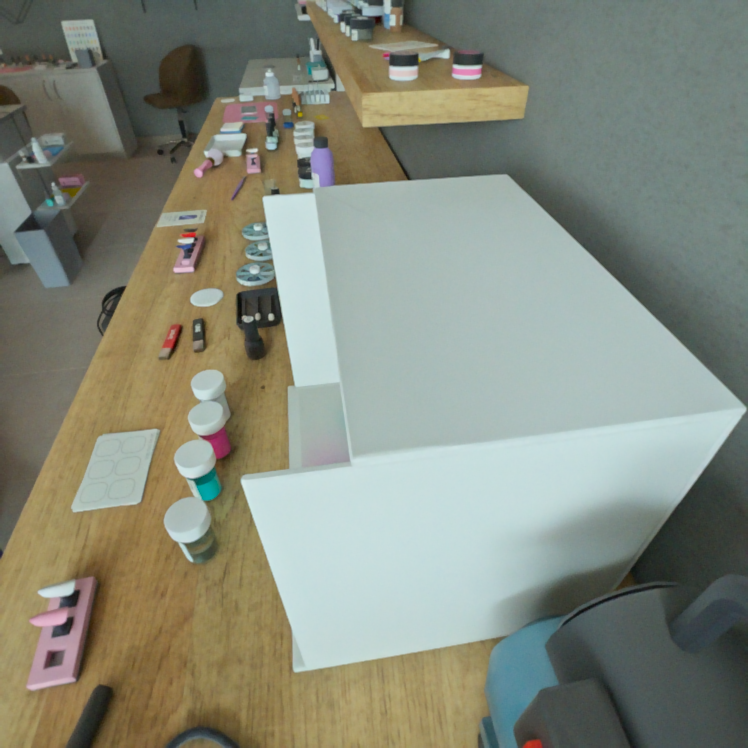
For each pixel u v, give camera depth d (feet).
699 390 0.798
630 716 0.609
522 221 1.310
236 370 2.177
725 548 1.116
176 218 3.457
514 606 1.174
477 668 1.252
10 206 8.642
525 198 1.433
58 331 7.715
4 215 8.727
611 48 1.321
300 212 1.559
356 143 4.785
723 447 1.093
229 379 2.131
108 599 1.401
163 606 1.385
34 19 12.936
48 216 8.773
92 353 7.266
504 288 1.050
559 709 0.612
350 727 1.159
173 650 1.295
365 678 1.239
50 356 7.226
